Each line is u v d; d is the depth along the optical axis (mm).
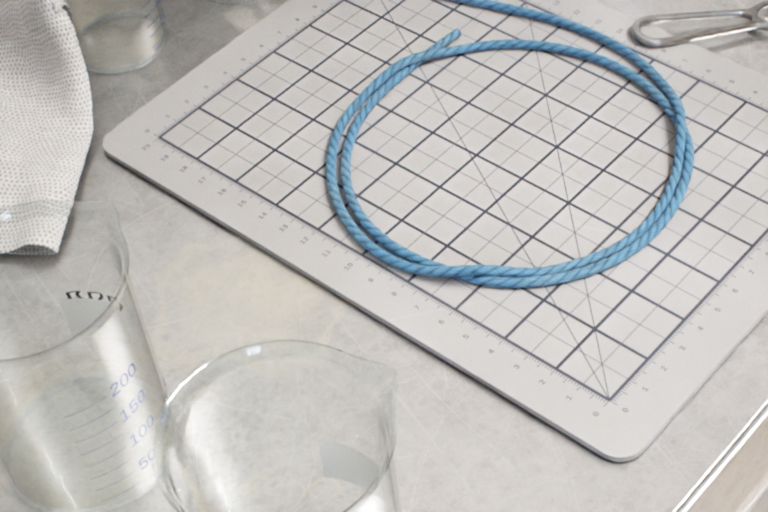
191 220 616
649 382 539
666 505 509
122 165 642
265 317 578
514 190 608
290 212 609
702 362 543
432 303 571
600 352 550
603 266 573
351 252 592
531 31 675
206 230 612
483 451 530
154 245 608
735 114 629
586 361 548
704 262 575
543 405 536
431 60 666
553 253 584
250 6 709
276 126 644
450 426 538
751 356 549
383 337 567
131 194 629
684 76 647
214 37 695
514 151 623
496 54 666
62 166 630
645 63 648
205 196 619
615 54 660
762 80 642
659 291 567
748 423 529
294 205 612
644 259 578
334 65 669
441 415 541
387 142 632
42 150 638
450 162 622
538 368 547
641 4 689
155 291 591
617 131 627
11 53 667
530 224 595
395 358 560
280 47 680
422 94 651
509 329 560
